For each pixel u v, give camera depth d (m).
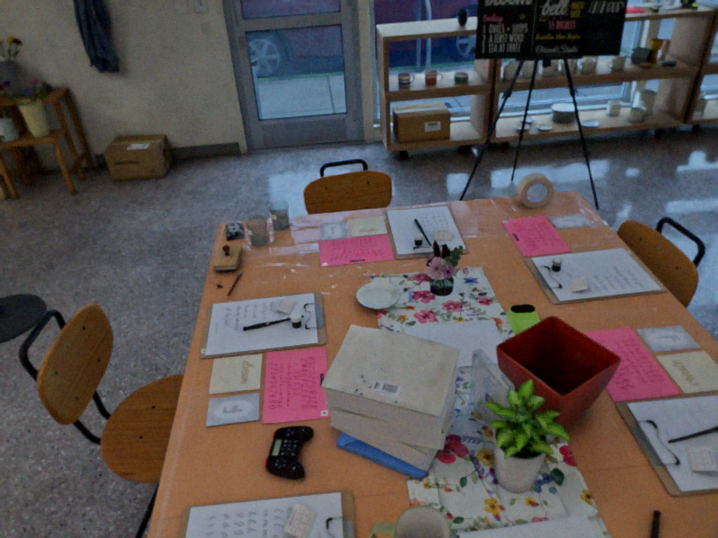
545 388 1.161
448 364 1.132
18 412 2.437
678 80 4.324
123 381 2.557
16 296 3.135
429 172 4.188
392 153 4.518
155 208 3.956
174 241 3.564
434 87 4.076
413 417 1.079
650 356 1.437
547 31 3.069
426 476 1.189
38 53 4.135
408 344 1.174
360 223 2.085
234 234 2.042
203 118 4.502
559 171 4.078
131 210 3.951
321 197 2.401
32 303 3.067
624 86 4.762
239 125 4.558
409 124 4.240
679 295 1.759
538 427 1.082
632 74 4.123
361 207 2.465
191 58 4.245
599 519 1.089
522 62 3.171
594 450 1.220
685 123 4.395
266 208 3.862
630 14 3.948
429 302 1.675
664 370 1.401
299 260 1.906
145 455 1.647
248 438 1.299
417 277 1.783
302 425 1.294
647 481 1.152
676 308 1.592
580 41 3.092
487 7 3.016
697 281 1.686
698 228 3.344
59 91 4.205
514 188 3.899
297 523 1.101
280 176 4.278
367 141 4.727
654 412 1.288
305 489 1.181
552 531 1.067
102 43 3.966
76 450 2.251
